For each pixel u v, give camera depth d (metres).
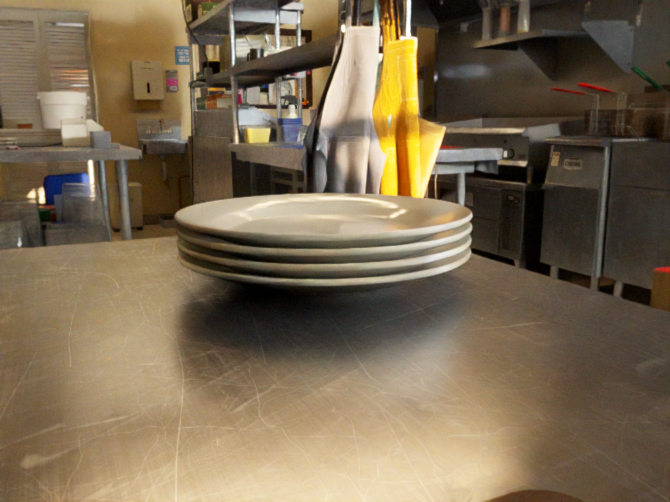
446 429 0.188
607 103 4.188
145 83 5.939
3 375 0.231
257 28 4.472
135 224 5.947
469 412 0.199
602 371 0.232
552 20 4.566
